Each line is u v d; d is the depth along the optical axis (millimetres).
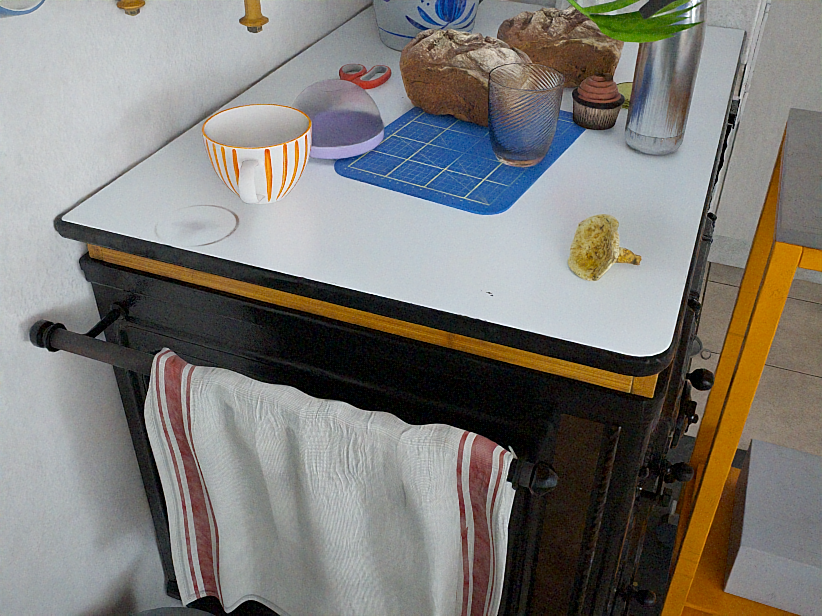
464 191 931
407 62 1059
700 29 923
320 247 842
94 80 903
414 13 1242
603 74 1051
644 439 783
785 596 1130
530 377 782
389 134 1051
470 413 841
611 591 927
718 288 2161
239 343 918
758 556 1109
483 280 796
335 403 776
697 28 919
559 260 825
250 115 936
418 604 854
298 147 867
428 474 740
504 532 739
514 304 765
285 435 806
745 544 1112
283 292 851
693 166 991
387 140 1036
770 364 1916
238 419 809
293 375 914
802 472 1216
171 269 894
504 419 832
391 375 858
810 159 922
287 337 885
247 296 873
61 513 1017
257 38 1189
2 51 780
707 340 1986
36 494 966
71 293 947
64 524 1027
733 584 1154
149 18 963
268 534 936
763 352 884
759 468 1222
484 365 795
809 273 2172
